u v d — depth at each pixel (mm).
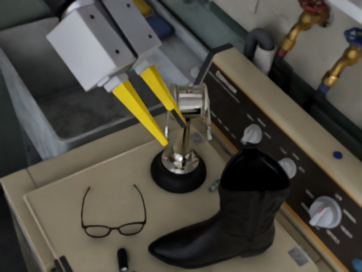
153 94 1790
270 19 1305
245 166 940
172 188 1177
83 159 1255
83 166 1240
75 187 1171
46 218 1108
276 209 930
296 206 1157
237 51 1323
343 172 1067
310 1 1080
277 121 1173
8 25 1711
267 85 1240
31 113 1509
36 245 1084
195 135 1315
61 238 1078
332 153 1102
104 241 1081
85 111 1872
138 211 1140
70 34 621
